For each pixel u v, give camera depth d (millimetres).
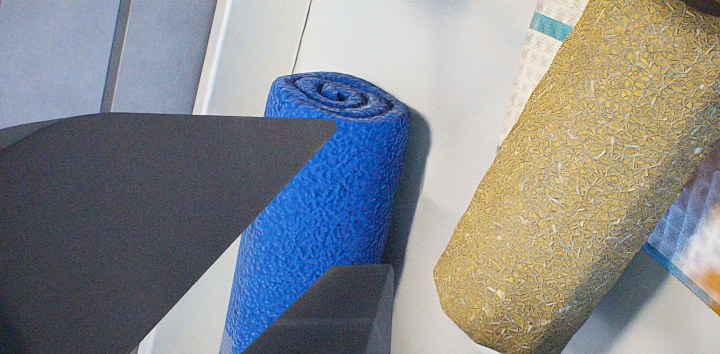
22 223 81
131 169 96
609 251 392
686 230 411
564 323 415
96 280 88
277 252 525
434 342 538
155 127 101
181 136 106
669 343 422
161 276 97
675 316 419
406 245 554
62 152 87
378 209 530
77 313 85
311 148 136
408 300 554
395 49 559
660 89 353
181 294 100
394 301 564
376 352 140
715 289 401
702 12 350
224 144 114
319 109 508
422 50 541
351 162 512
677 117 357
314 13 620
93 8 577
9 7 555
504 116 489
